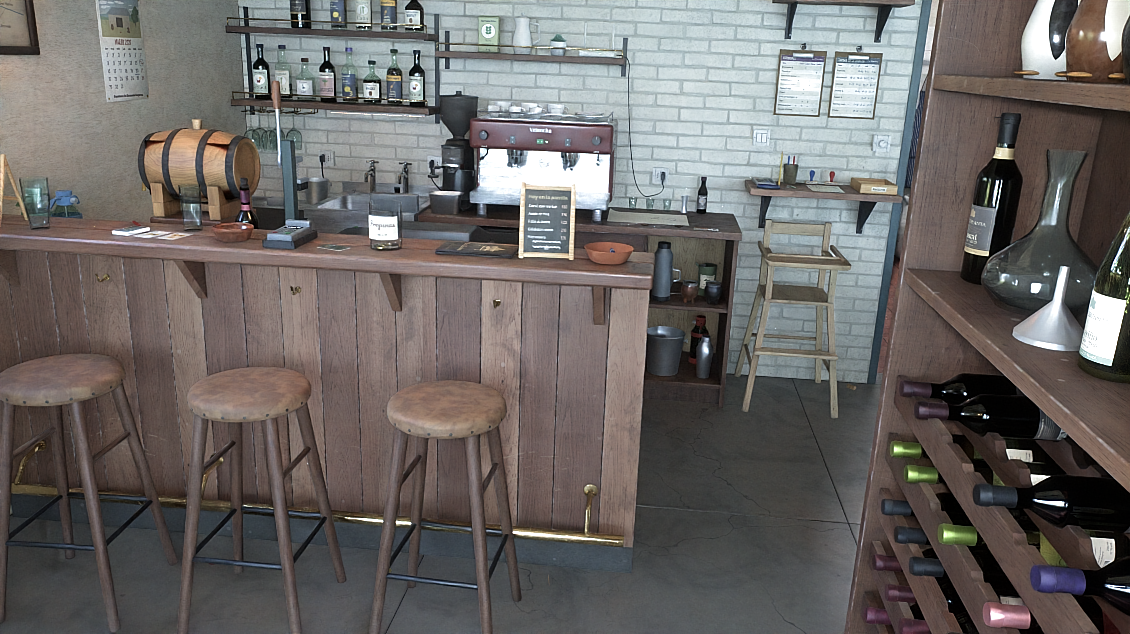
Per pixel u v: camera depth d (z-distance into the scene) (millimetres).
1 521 2496
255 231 2819
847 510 3416
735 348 4809
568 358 2739
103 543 2504
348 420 2878
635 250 4166
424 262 2530
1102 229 1544
